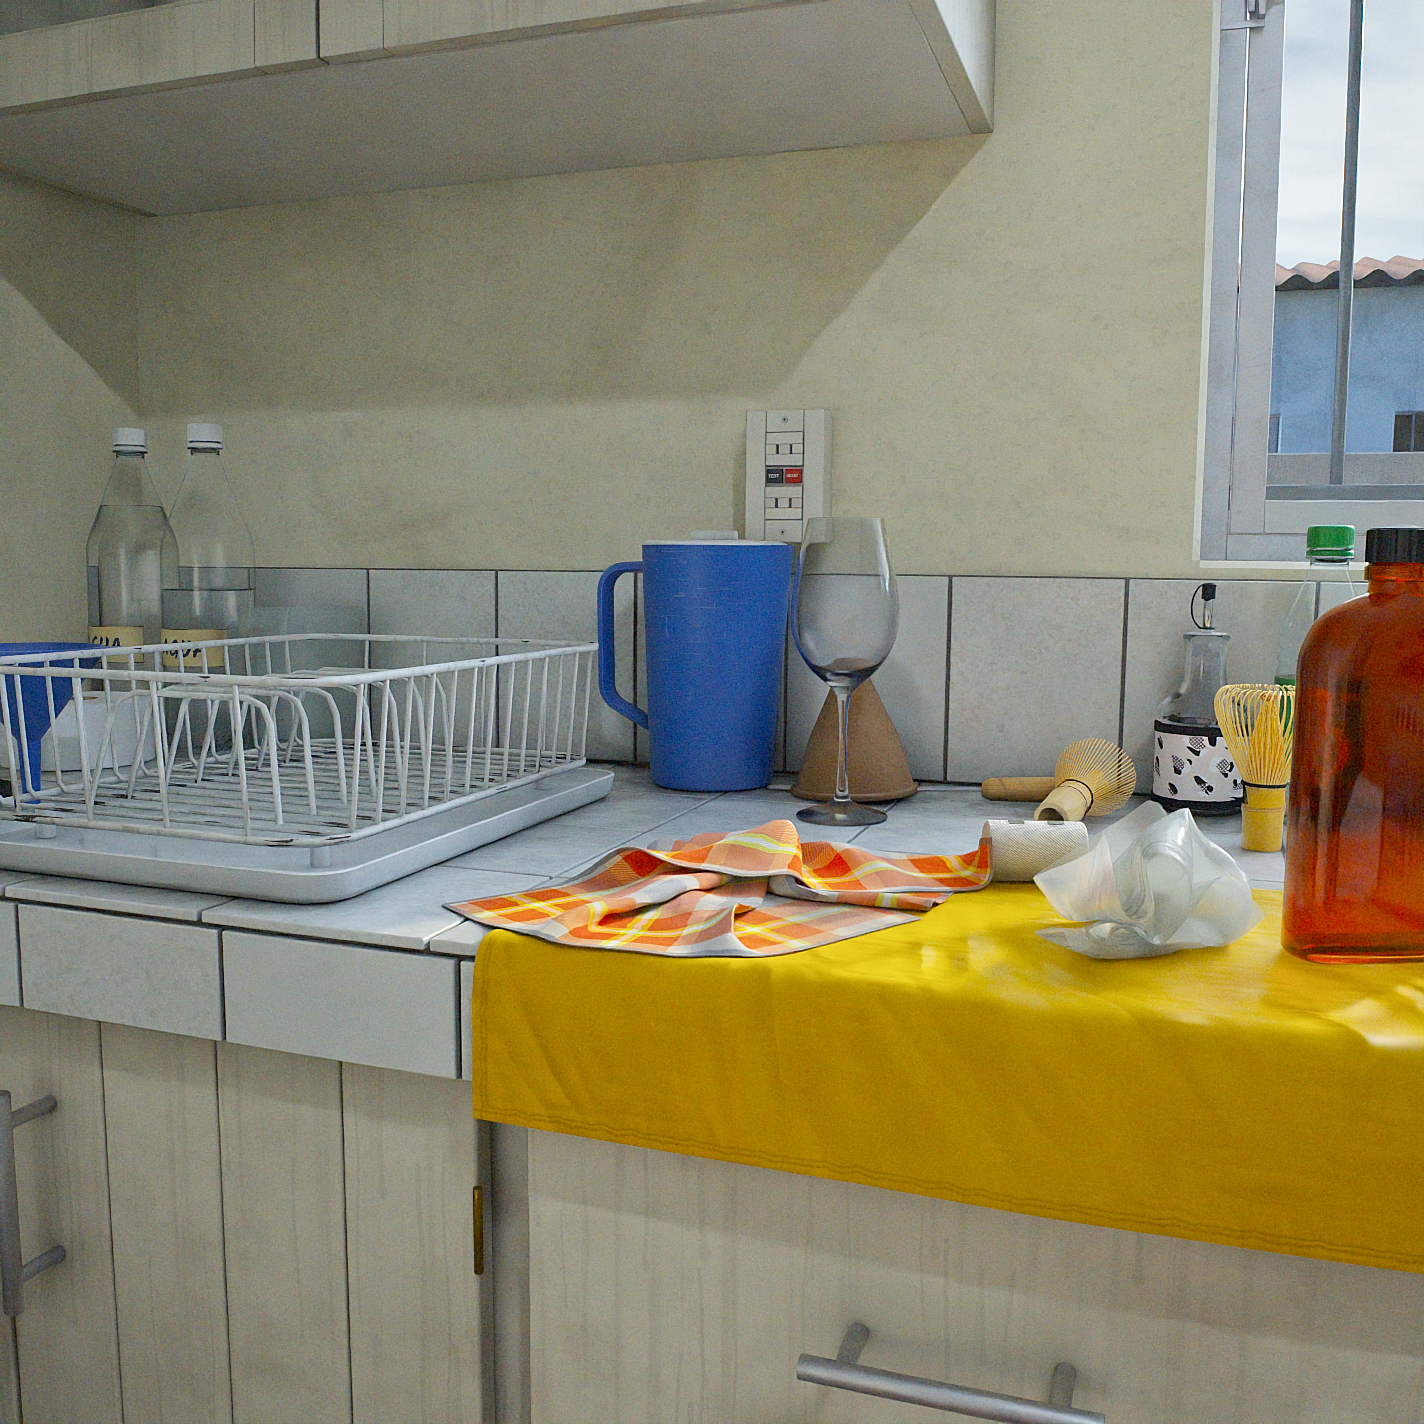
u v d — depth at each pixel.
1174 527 1.102
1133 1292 0.604
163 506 1.445
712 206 1.206
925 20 0.884
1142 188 1.084
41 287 1.308
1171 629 1.100
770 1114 0.616
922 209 1.144
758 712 1.123
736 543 1.090
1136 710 1.115
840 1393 0.658
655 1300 0.688
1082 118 1.094
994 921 0.719
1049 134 1.103
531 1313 0.714
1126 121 1.082
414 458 1.335
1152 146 1.078
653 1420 0.696
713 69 0.979
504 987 0.658
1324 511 1.112
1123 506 1.114
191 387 1.417
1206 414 1.131
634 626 1.262
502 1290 0.743
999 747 1.157
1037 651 1.138
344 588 1.363
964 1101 0.583
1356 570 1.059
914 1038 0.590
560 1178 0.700
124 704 1.224
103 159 1.203
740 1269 0.670
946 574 1.169
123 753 1.226
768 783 1.152
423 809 0.846
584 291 1.256
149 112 1.076
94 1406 0.832
